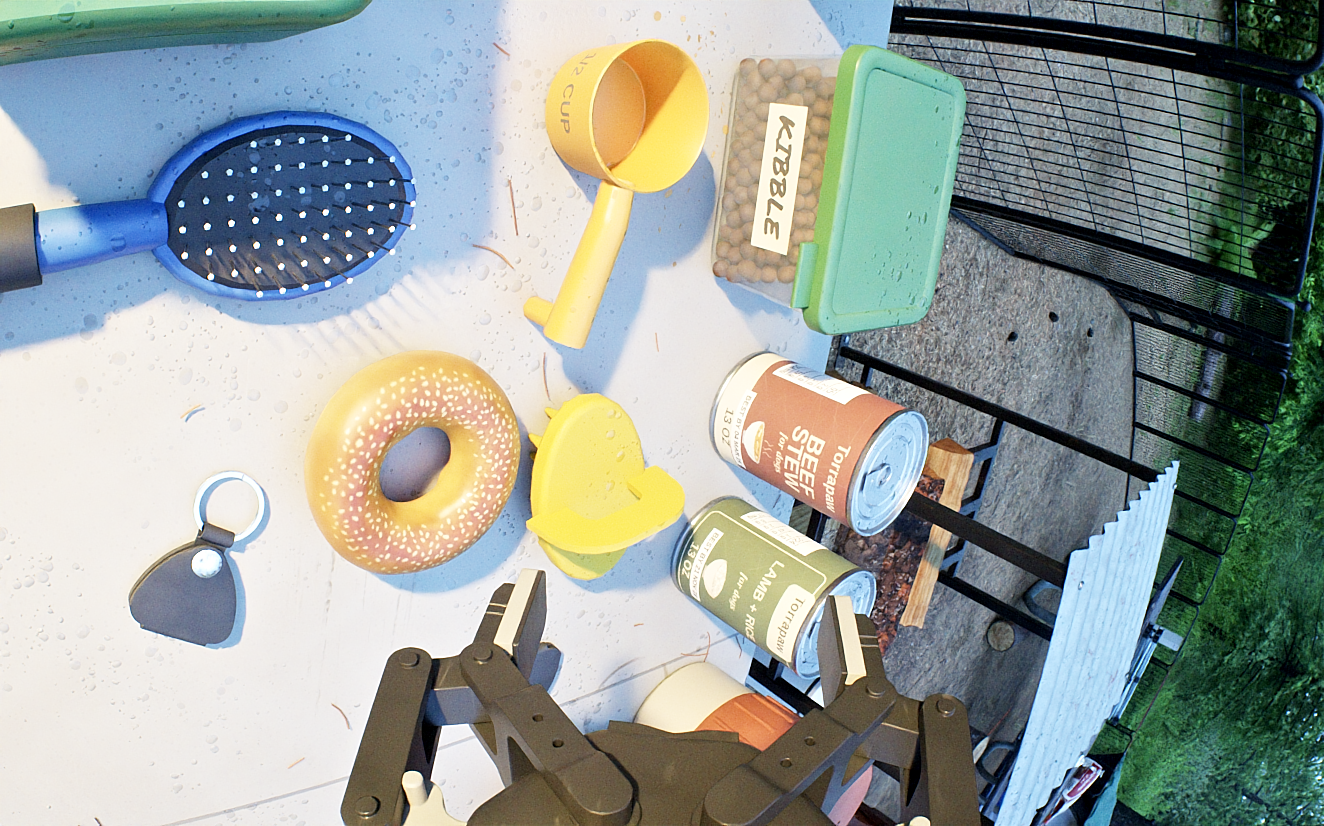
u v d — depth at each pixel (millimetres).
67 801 267
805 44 423
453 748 428
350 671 362
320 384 306
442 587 384
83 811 274
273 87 252
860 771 182
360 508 298
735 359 475
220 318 269
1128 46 985
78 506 248
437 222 318
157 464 267
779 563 451
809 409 430
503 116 320
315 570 332
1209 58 891
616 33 341
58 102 200
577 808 141
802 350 518
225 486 290
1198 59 898
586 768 149
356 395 293
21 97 190
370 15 266
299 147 251
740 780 147
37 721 251
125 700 281
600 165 312
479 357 355
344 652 356
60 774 263
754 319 474
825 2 422
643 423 441
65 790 266
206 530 283
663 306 420
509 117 322
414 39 281
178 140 235
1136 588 1219
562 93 316
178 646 294
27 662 244
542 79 326
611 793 143
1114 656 1195
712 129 400
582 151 316
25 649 242
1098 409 3899
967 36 1216
